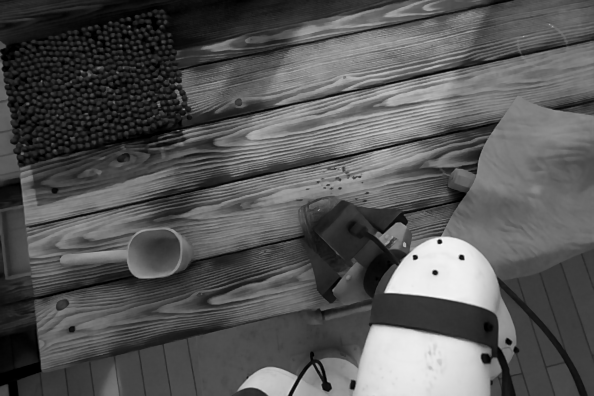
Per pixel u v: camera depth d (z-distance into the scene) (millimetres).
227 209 551
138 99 504
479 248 541
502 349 271
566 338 1352
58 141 493
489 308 234
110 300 529
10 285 1109
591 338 1353
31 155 484
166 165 562
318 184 558
